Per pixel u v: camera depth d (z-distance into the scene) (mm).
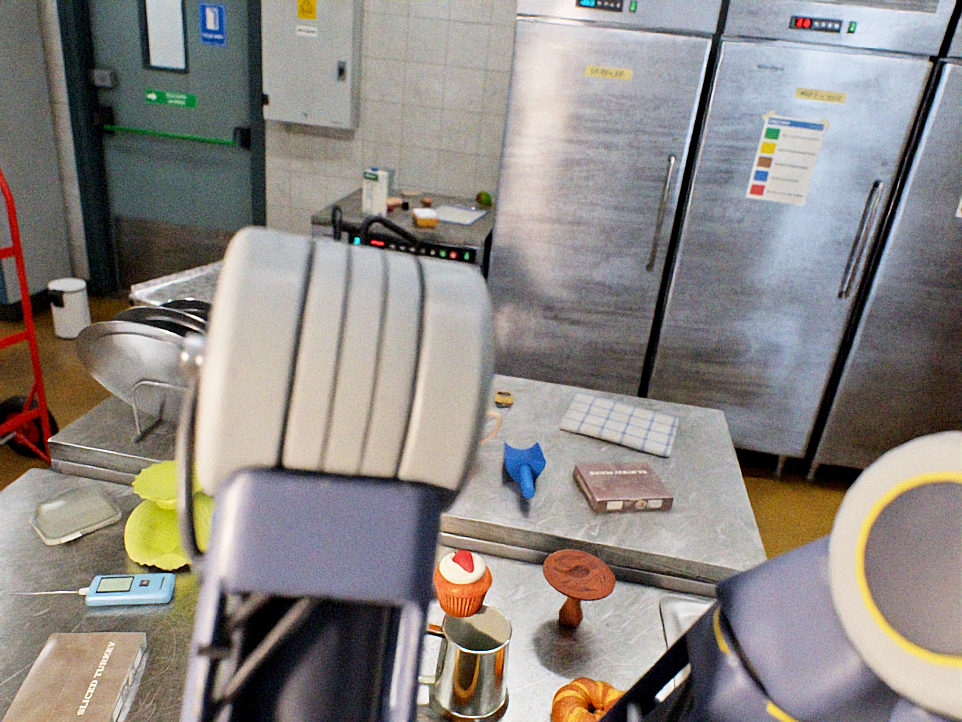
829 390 3067
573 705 936
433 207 3447
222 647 235
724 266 2877
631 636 1104
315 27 3498
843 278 2817
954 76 2496
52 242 4166
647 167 2782
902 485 279
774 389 3037
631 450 1513
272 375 228
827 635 304
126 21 3886
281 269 240
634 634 1109
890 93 2549
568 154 2813
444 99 3659
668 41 2604
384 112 3734
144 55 3937
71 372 3520
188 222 4280
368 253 263
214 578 236
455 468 251
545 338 3124
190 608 1070
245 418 229
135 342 1207
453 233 3038
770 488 3167
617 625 1122
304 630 249
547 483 1370
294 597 247
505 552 1262
